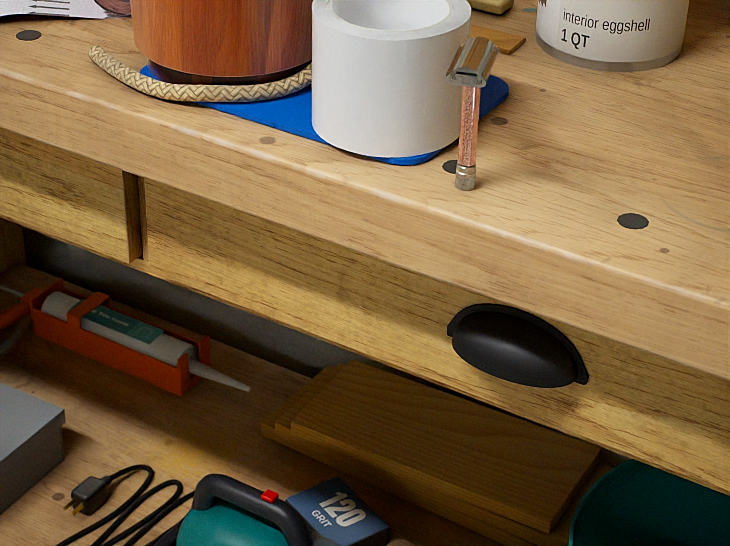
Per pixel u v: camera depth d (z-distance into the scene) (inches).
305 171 36.96
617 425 38.21
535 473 63.36
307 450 67.26
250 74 39.01
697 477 37.60
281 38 38.79
